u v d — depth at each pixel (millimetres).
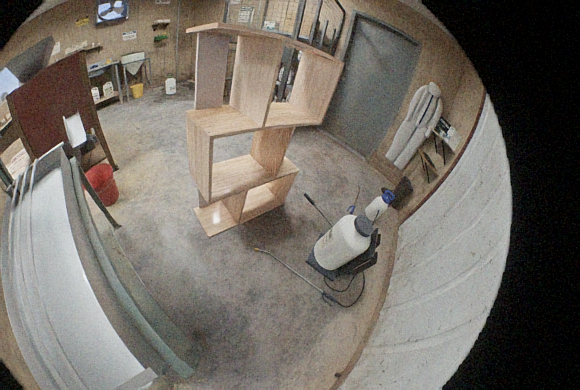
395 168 1741
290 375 602
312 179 1596
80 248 279
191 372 233
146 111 2221
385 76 1194
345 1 665
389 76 1146
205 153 614
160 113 2176
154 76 2963
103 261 351
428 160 938
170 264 966
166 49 2610
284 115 727
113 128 1878
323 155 1925
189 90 2966
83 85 693
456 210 432
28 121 466
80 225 360
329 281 986
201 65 504
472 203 263
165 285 883
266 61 435
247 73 536
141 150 1596
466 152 341
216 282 937
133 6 1234
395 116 1371
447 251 414
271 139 853
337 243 838
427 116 923
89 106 836
